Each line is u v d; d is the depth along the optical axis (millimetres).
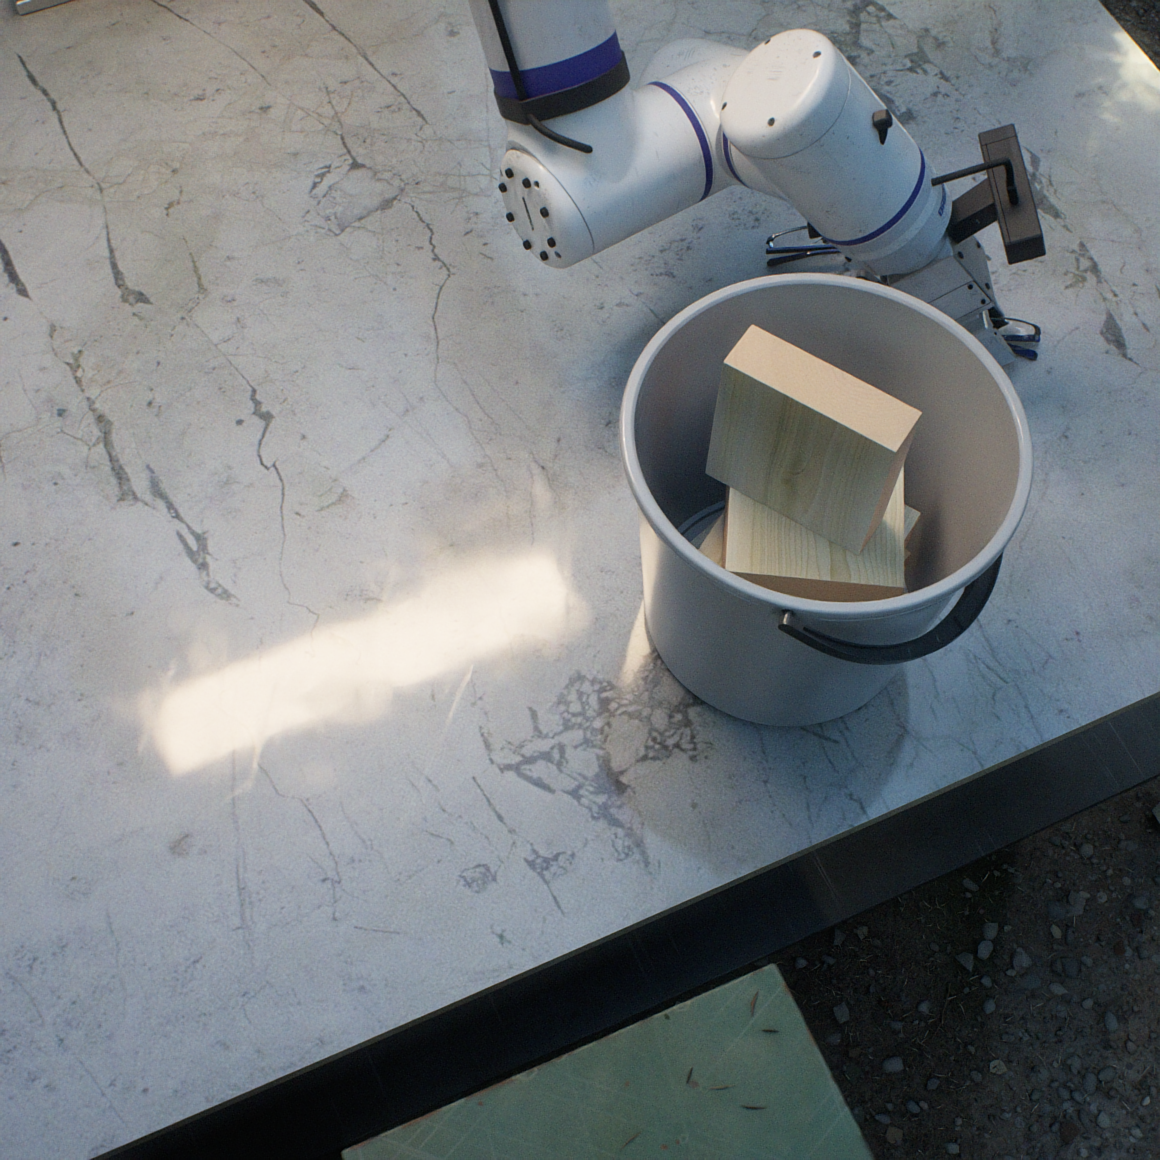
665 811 1117
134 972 1043
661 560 998
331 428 1238
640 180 1092
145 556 1179
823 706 1106
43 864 1070
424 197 1348
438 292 1304
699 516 1213
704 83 1109
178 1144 1537
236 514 1199
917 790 1137
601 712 1147
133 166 1345
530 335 1290
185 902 1066
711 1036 742
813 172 1045
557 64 1018
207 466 1216
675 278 1326
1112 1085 1856
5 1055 1013
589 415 1259
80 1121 999
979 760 1150
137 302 1281
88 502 1196
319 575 1181
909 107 1434
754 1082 734
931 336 1028
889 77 1449
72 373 1247
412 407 1252
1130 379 1312
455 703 1143
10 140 1351
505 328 1292
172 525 1192
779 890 1692
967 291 1195
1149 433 1289
